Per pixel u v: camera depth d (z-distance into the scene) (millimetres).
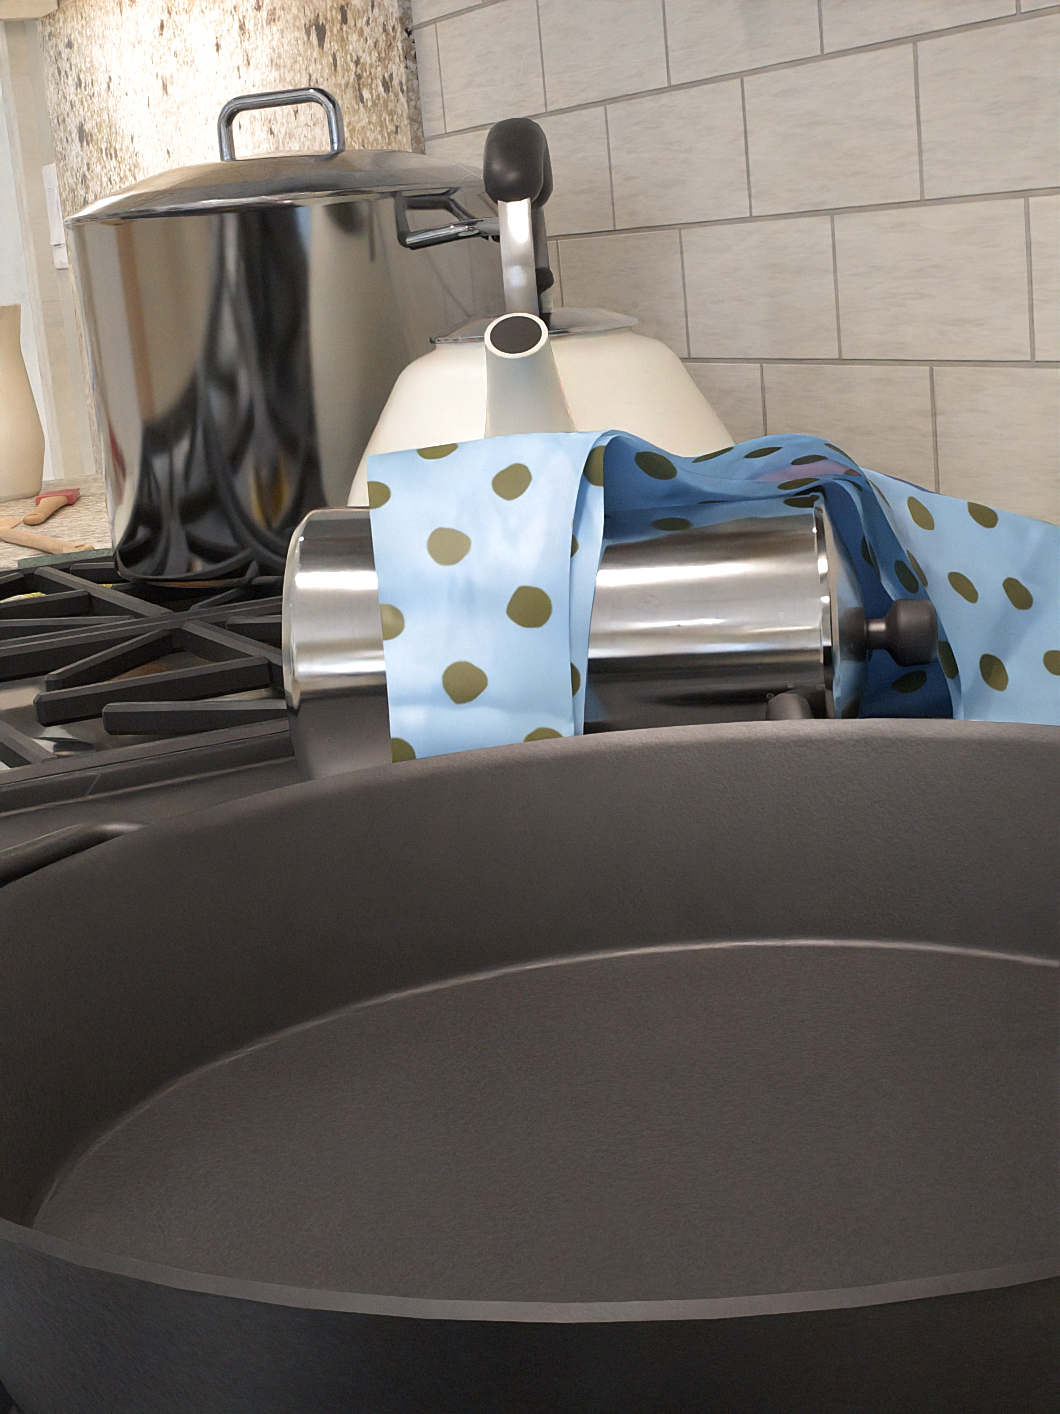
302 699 658
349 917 484
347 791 490
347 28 1565
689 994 471
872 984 467
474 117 1429
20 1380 304
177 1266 364
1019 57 946
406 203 1141
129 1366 271
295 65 1665
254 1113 427
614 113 1266
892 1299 234
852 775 497
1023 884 475
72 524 1896
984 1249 344
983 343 1001
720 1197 371
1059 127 931
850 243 1080
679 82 1197
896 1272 339
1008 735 482
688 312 1230
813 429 1138
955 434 1031
